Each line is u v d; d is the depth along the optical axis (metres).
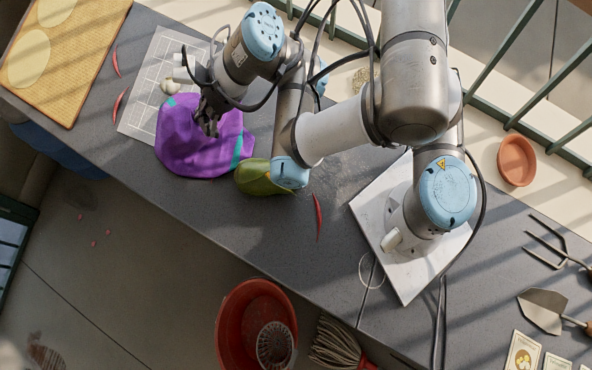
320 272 0.693
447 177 0.505
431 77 0.323
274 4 0.830
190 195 0.735
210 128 0.616
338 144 0.421
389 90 0.339
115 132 0.773
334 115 0.414
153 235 1.621
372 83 0.364
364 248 0.702
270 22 0.464
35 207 1.635
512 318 0.662
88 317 1.533
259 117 0.774
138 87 0.795
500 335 0.655
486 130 0.758
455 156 0.524
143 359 1.489
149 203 1.659
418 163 0.550
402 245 0.650
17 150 1.449
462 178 0.505
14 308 1.540
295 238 0.709
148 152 0.760
